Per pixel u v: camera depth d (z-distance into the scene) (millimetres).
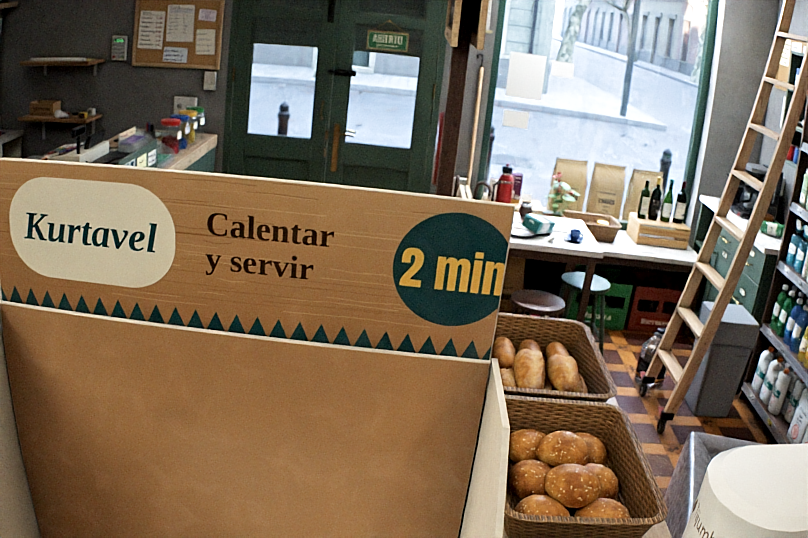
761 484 428
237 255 467
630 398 4074
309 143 4990
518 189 4964
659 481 3311
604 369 1690
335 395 495
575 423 1532
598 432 1531
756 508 403
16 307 482
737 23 4588
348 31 4728
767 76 3458
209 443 512
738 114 4811
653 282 5175
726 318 3756
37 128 4980
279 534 539
